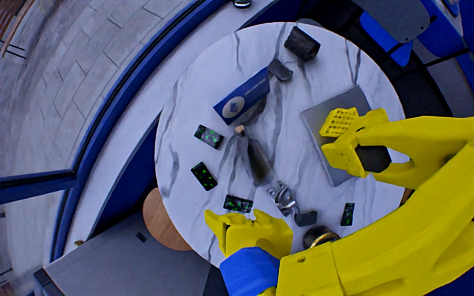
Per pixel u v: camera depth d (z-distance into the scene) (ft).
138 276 1.657
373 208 0.842
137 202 3.044
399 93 3.162
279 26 0.863
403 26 0.921
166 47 1.428
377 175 0.419
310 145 0.858
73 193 1.421
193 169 0.847
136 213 2.769
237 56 0.871
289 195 0.822
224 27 1.500
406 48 1.709
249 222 0.413
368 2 1.035
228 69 0.872
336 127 0.759
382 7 0.961
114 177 1.537
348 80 0.849
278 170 0.863
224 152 0.872
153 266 2.014
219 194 0.873
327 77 0.854
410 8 0.724
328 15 3.228
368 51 3.117
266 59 0.866
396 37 1.075
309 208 0.857
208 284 3.320
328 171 0.818
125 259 1.743
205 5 1.343
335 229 0.851
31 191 0.773
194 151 0.877
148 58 1.359
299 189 0.860
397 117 0.836
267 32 0.865
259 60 0.867
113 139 1.538
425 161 0.219
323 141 0.818
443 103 3.009
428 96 3.107
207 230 0.875
